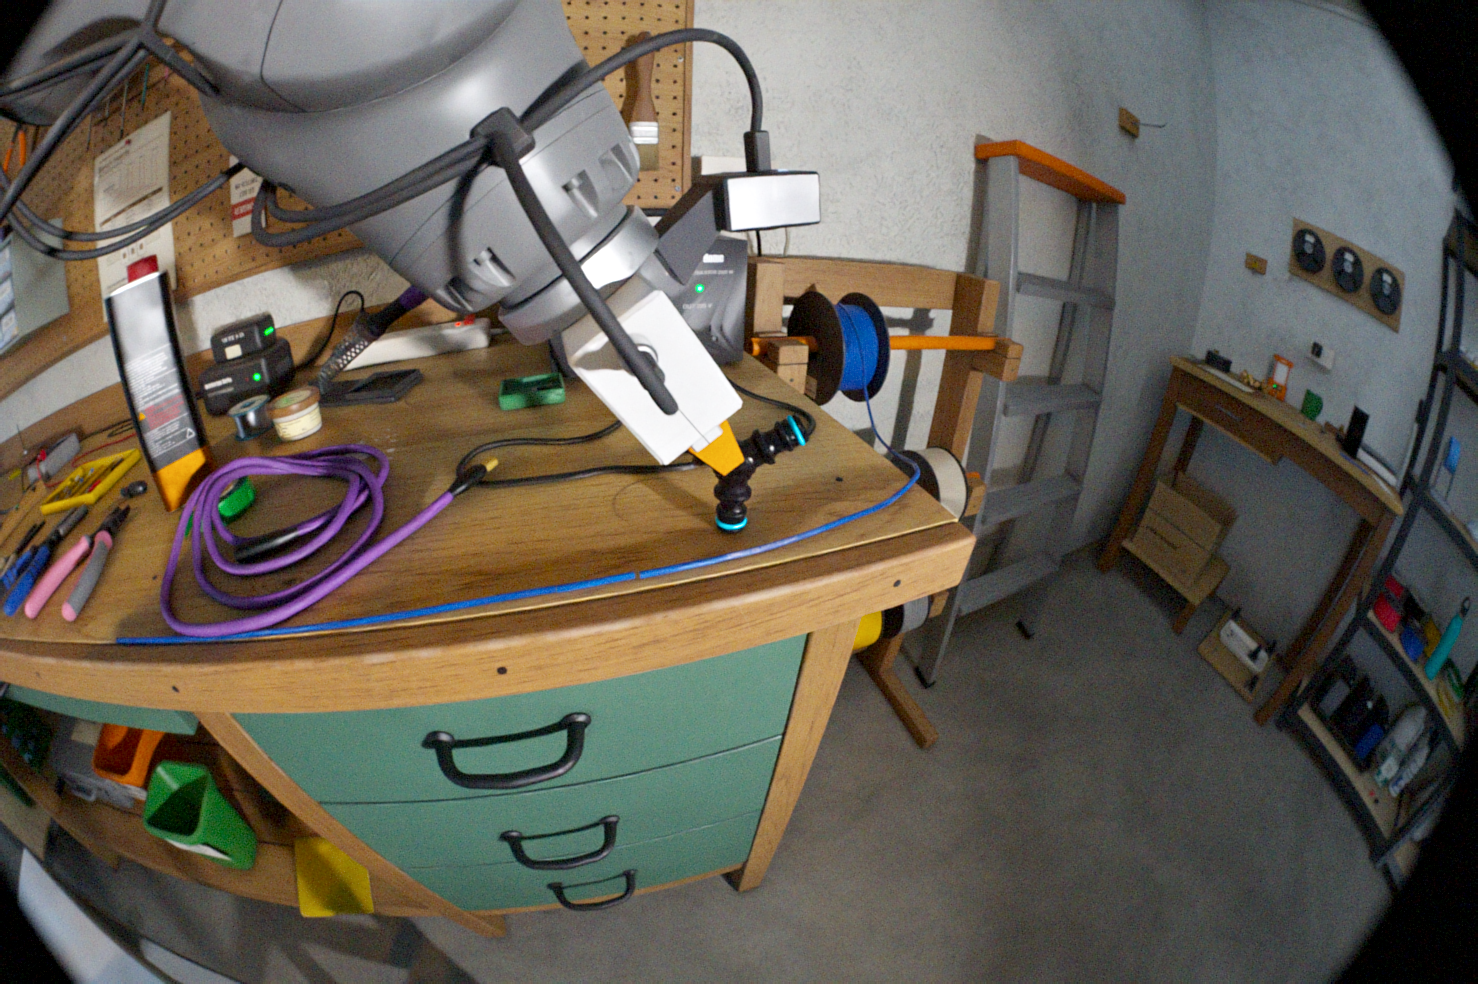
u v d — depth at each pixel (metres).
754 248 0.743
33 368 0.284
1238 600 1.208
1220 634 1.119
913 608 0.897
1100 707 1.021
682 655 0.240
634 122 0.543
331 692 0.186
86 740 0.346
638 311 0.147
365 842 0.342
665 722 0.350
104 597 0.164
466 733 0.295
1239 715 0.835
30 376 0.282
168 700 0.152
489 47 0.095
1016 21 0.609
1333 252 0.573
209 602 0.191
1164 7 0.587
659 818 0.441
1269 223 0.829
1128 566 1.535
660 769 0.387
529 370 0.521
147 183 0.317
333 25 0.054
